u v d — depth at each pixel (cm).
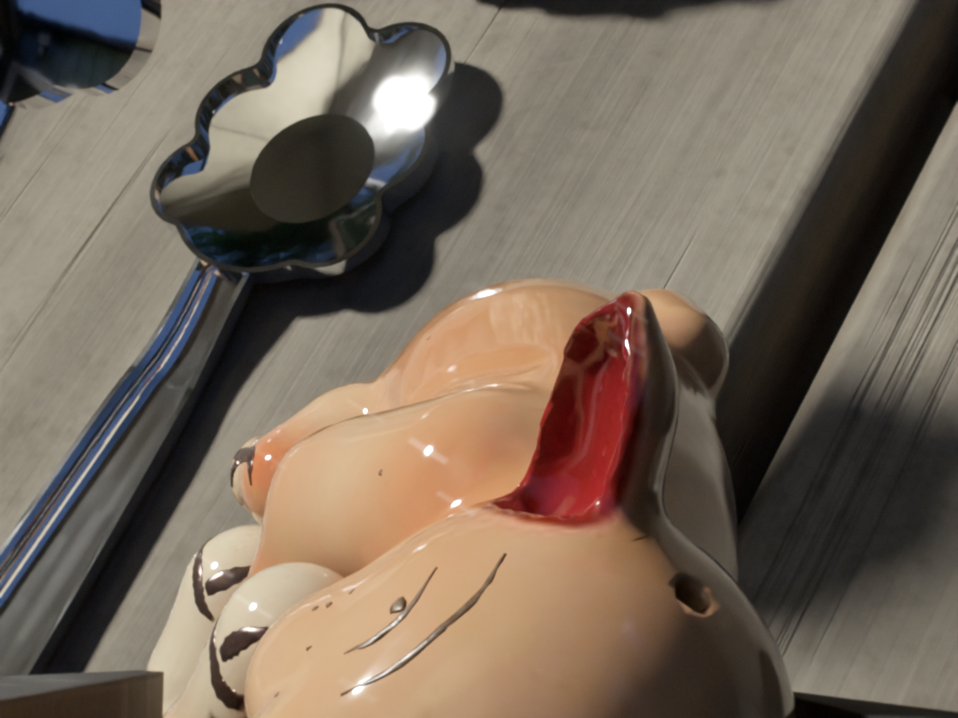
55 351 23.5
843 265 22.5
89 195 24.9
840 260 22.3
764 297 20.9
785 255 21.1
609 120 22.7
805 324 22.0
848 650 18.2
